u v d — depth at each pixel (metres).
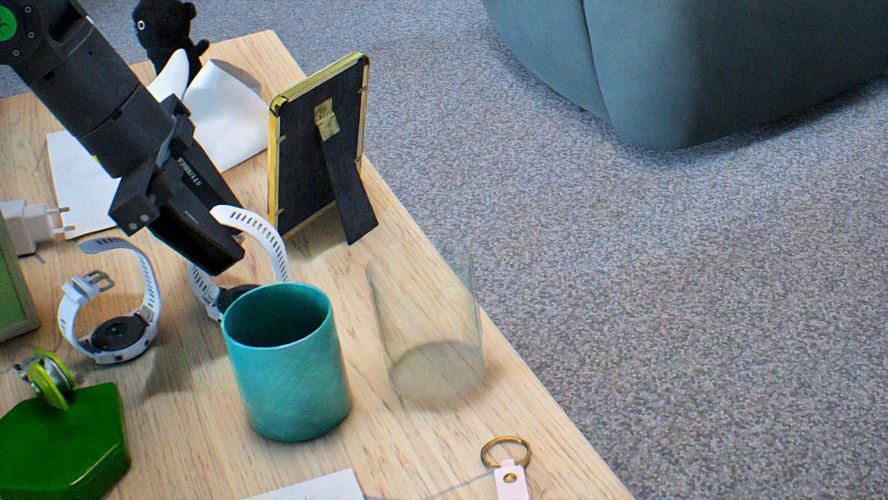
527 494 0.614
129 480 0.645
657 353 1.533
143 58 2.511
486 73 2.346
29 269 0.852
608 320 1.604
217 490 0.638
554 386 1.483
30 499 0.612
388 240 0.876
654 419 1.416
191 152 0.773
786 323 1.574
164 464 0.658
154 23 1.081
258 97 1.030
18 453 0.635
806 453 1.343
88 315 0.797
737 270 1.694
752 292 1.643
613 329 1.585
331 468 0.655
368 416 0.697
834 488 1.287
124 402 0.710
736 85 1.896
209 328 0.782
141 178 0.685
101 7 2.819
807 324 1.569
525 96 2.244
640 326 1.588
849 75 2.065
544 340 1.571
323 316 0.703
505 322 1.611
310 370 0.659
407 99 2.259
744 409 1.422
